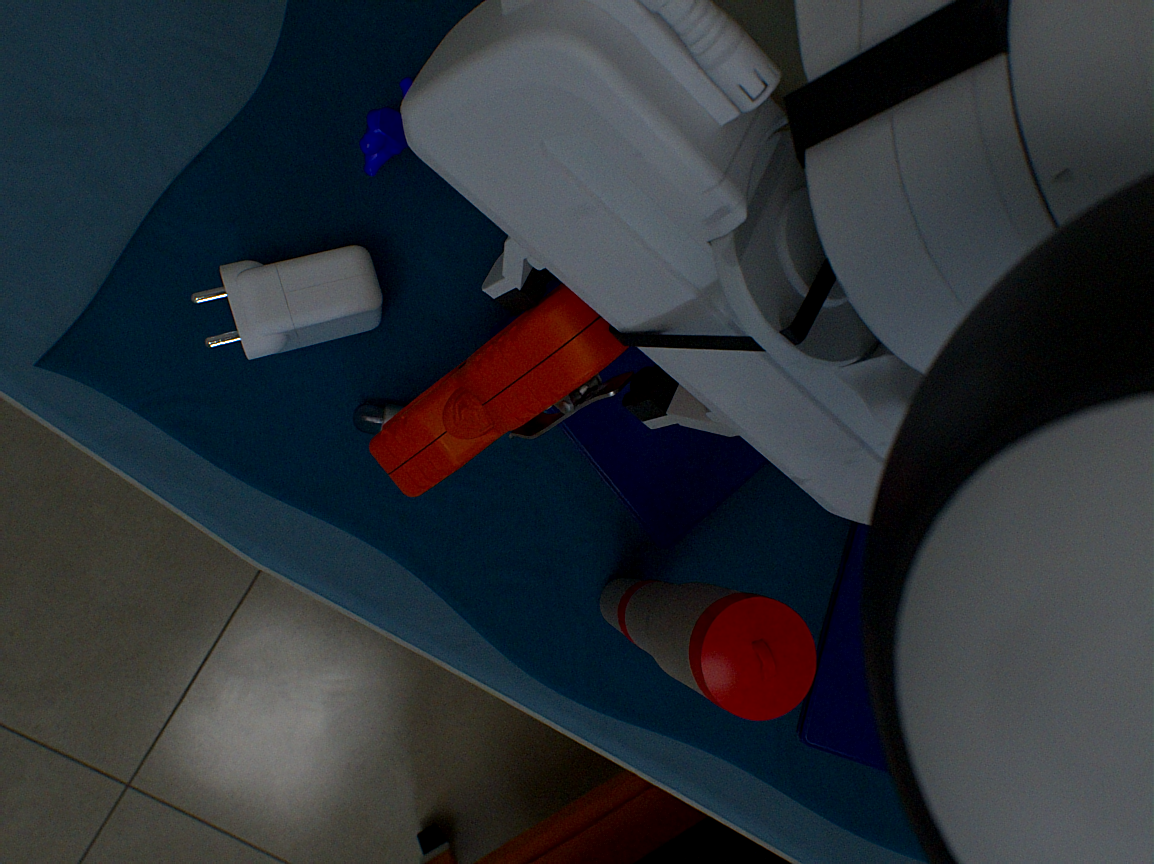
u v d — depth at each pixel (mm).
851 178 211
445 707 1290
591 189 269
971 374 109
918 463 110
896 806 521
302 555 481
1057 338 99
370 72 504
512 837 1292
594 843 1090
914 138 199
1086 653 89
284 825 1248
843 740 510
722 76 235
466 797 1286
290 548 481
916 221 203
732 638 324
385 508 488
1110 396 90
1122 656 87
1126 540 87
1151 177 112
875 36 208
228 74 493
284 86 496
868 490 330
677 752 504
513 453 502
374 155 490
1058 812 93
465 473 496
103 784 1219
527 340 337
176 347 478
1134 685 86
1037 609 93
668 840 1101
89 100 482
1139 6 170
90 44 484
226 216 487
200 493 476
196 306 481
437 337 499
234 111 492
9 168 473
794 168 274
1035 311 106
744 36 232
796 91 217
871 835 517
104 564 1236
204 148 487
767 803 510
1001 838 100
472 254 505
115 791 1220
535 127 255
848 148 212
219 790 1239
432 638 489
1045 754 93
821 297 267
